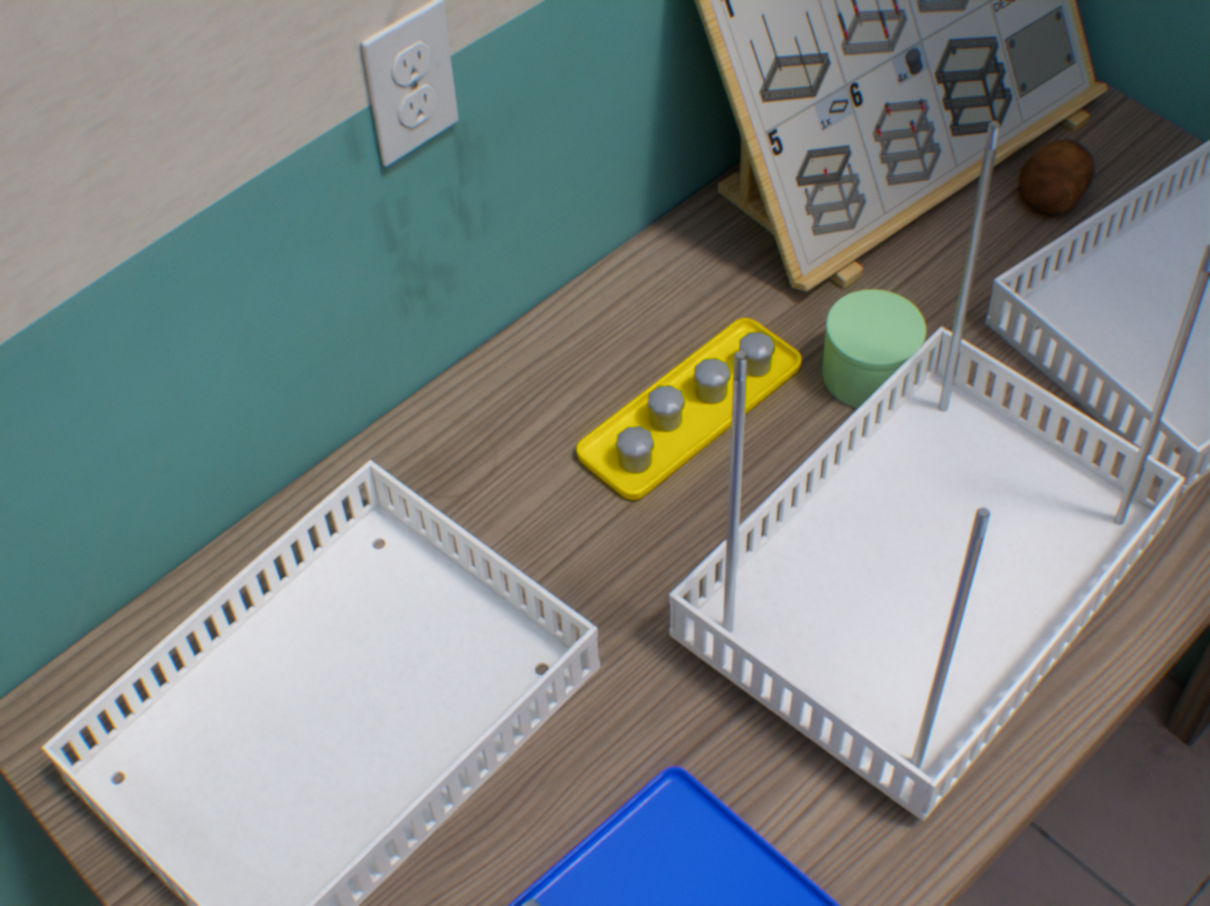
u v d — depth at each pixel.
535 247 1.365
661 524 1.264
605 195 1.394
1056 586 1.193
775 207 1.358
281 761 1.146
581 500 1.280
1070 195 1.424
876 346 1.287
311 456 1.310
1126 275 1.401
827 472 1.248
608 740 1.153
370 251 1.215
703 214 1.467
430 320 1.320
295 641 1.207
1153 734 2.008
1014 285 1.356
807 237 1.384
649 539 1.256
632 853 1.094
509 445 1.316
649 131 1.384
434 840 1.109
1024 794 1.111
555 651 1.194
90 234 1.003
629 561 1.244
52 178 0.954
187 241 1.071
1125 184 1.478
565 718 1.165
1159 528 1.214
